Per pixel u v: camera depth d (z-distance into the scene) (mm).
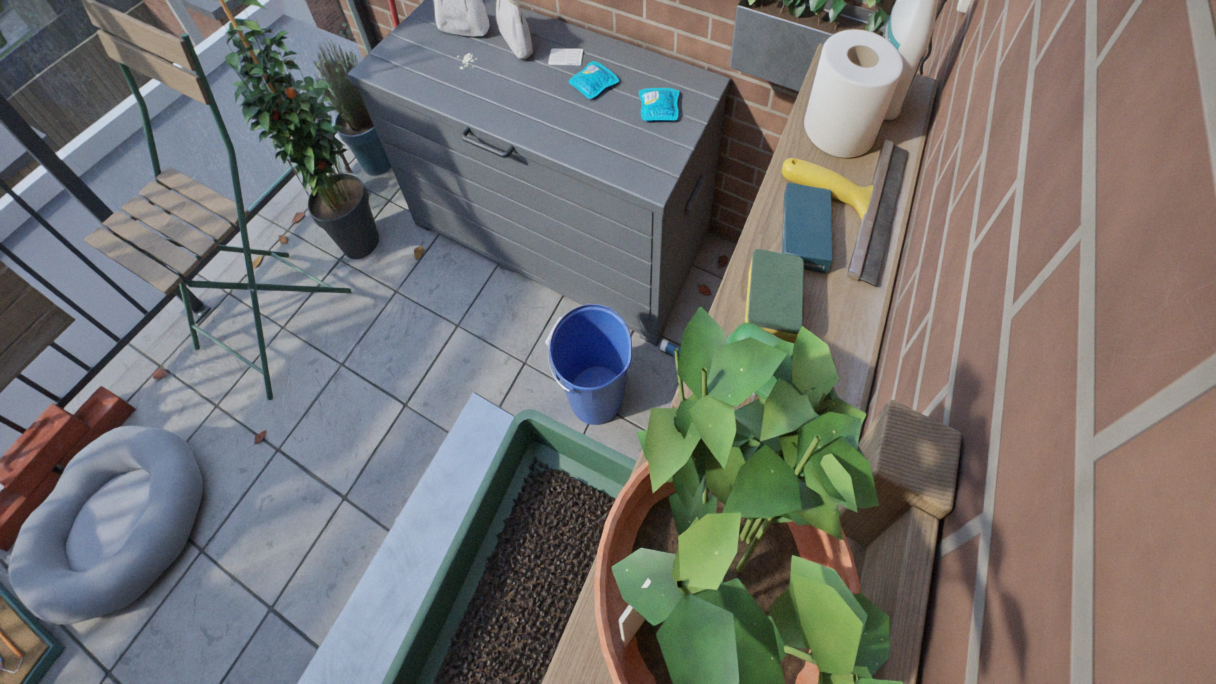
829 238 657
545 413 1685
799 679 231
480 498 525
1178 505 144
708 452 198
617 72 1568
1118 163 233
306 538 1518
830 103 709
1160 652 135
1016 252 311
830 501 186
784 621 201
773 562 253
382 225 2074
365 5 2120
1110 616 155
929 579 270
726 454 168
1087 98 285
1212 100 184
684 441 193
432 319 1862
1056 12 384
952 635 240
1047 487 206
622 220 1436
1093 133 265
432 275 1953
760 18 1265
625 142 1424
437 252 2004
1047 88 350
